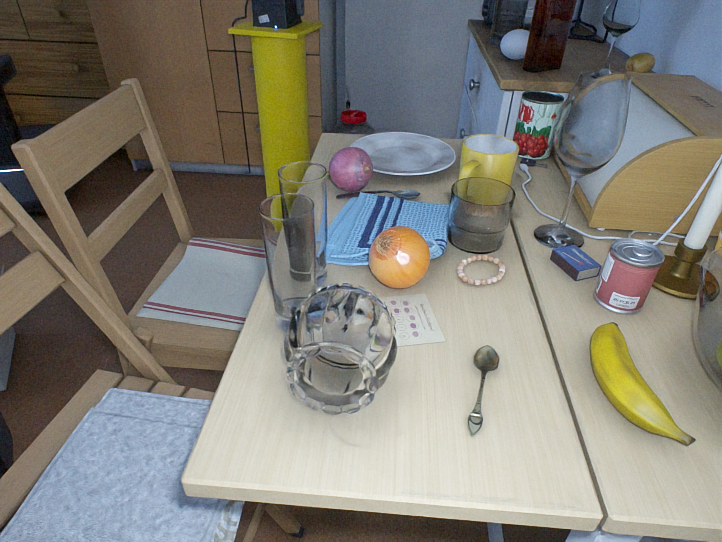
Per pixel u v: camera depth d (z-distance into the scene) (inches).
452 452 16.98
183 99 91.70
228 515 26.27
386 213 29.38
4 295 26.90
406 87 102.86
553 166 36.61
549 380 19.70
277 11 46.05
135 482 27.31
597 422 18.10
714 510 15.49
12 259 75.71
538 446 17.23
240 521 44.08
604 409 18.59
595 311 23.21
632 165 26.76
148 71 89.23
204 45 85.88
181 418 30.98
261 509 39.87
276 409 18.31
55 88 97.49
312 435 17.43
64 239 32.13
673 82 34.29
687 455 17.06
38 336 62.36
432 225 28.16
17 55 94.33
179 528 25.34
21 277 27.92
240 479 16.03
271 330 21.74
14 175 80.17
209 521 25.67
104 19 84.70
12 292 27.30
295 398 18.73
